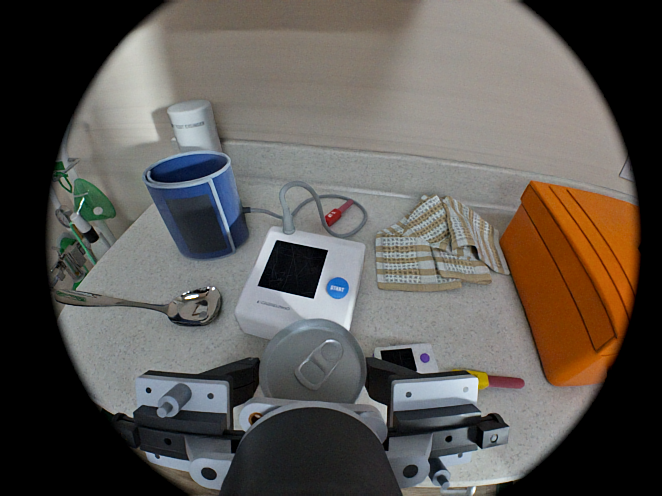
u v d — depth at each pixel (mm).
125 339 277
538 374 270
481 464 208
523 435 224
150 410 97
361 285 354
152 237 401
